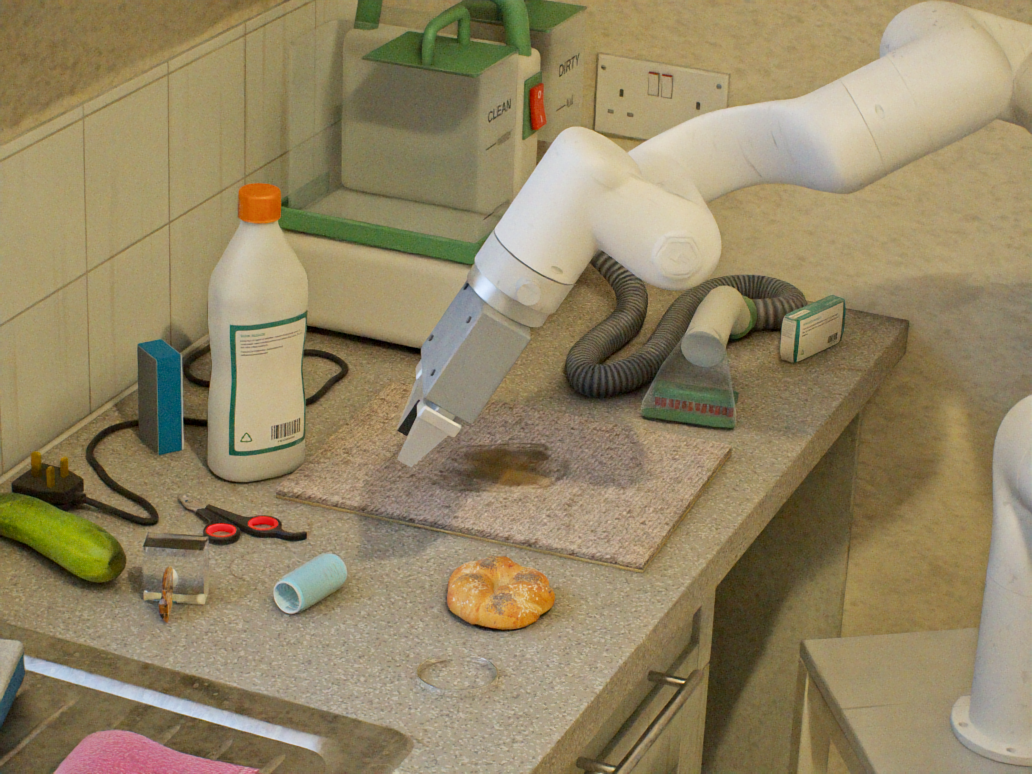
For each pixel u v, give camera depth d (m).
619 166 2.049
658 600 2.238
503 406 2.558
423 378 2.123
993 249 2.755
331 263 2.668
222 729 2.032
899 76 2.065
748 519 2.395
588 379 2.592
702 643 2.484
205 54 2.605
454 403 2.098
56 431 2.486
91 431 2.498
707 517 2.382
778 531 2.957
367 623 2.184
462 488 2.395
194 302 2.687
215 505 2.368
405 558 2.290
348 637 2.162
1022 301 2.762
